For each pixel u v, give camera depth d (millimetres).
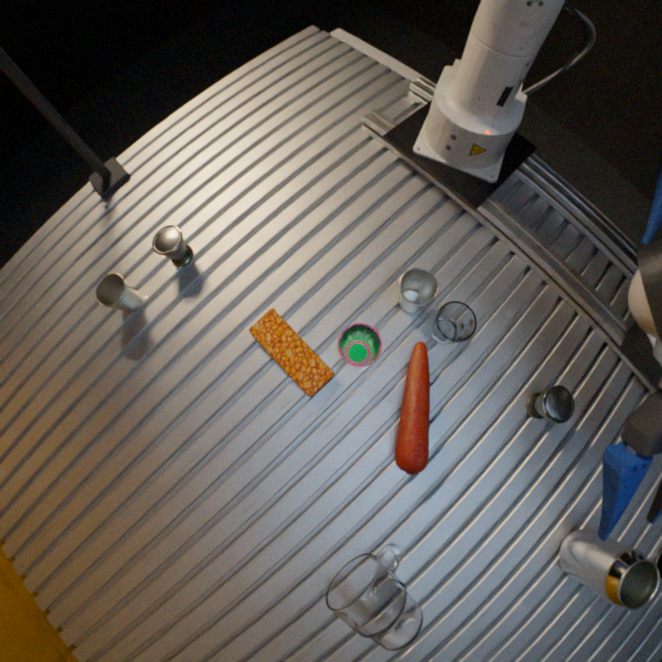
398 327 444
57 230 500
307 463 409
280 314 453
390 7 1734
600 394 415
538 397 392
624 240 434
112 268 488
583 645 334
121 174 505
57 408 430
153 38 1726
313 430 429
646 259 195
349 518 391
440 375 429
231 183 512
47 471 409
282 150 516
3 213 1526
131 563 390
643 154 1297
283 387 442
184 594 370
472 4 1386
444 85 406
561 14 1128
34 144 1637
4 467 410
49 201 1522
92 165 467
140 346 448
